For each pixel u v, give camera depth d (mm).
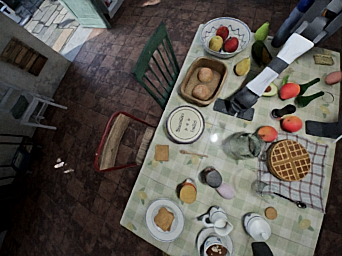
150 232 461
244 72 529
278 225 401
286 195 419
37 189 1510
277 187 432
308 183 413
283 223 399
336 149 995
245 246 405
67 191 1415
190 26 1676
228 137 515
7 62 1240
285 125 443
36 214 1421
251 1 1600
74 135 1596
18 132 1574
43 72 1657
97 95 1686
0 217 1442
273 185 437
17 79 1400
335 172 954
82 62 1936
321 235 864
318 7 220
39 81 1646
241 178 467
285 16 1439
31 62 1459
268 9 1514
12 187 1498
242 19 1547
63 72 1928
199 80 598
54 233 1311
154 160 551
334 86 473
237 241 414
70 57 2039
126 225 502
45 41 2396
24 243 1351
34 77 1572
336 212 878
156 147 556
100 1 1784
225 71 516
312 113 468
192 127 461
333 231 849
